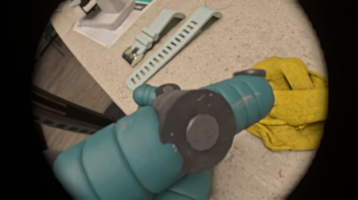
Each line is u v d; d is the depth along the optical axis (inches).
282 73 4.40
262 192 3.66
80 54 9.30
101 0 8.29
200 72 6.01
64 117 22.92
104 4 8.60
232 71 5.63
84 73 65.08
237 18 6.80
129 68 7.24
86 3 9.89
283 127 3.74
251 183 3.87
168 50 6.72
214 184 4.14
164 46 6.91
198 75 5.97
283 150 3.67
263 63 4.94
